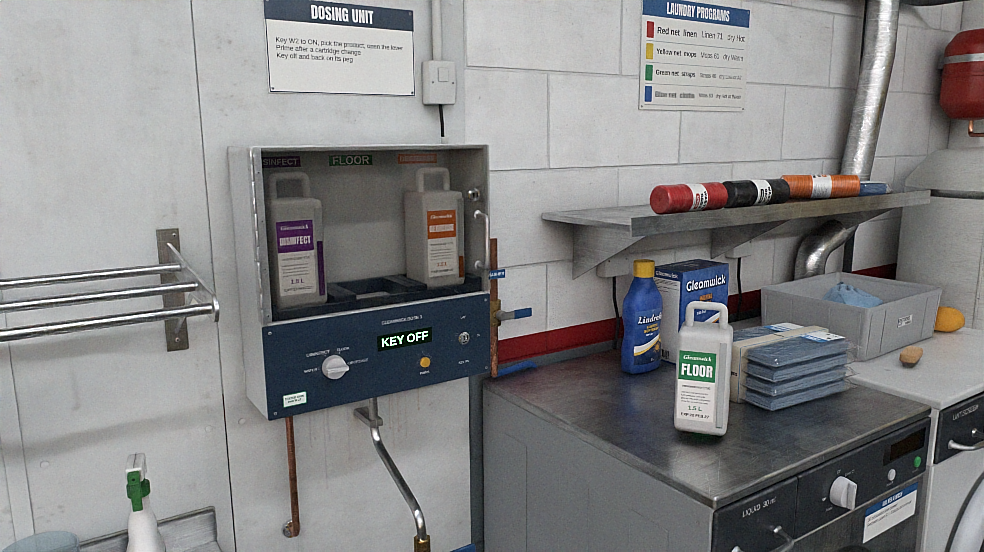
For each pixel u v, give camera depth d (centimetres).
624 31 173.7
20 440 114.6
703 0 187.3
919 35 249.3
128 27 114.8
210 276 127.6
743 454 123.8
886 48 216.4
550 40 161.8
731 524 111.8
